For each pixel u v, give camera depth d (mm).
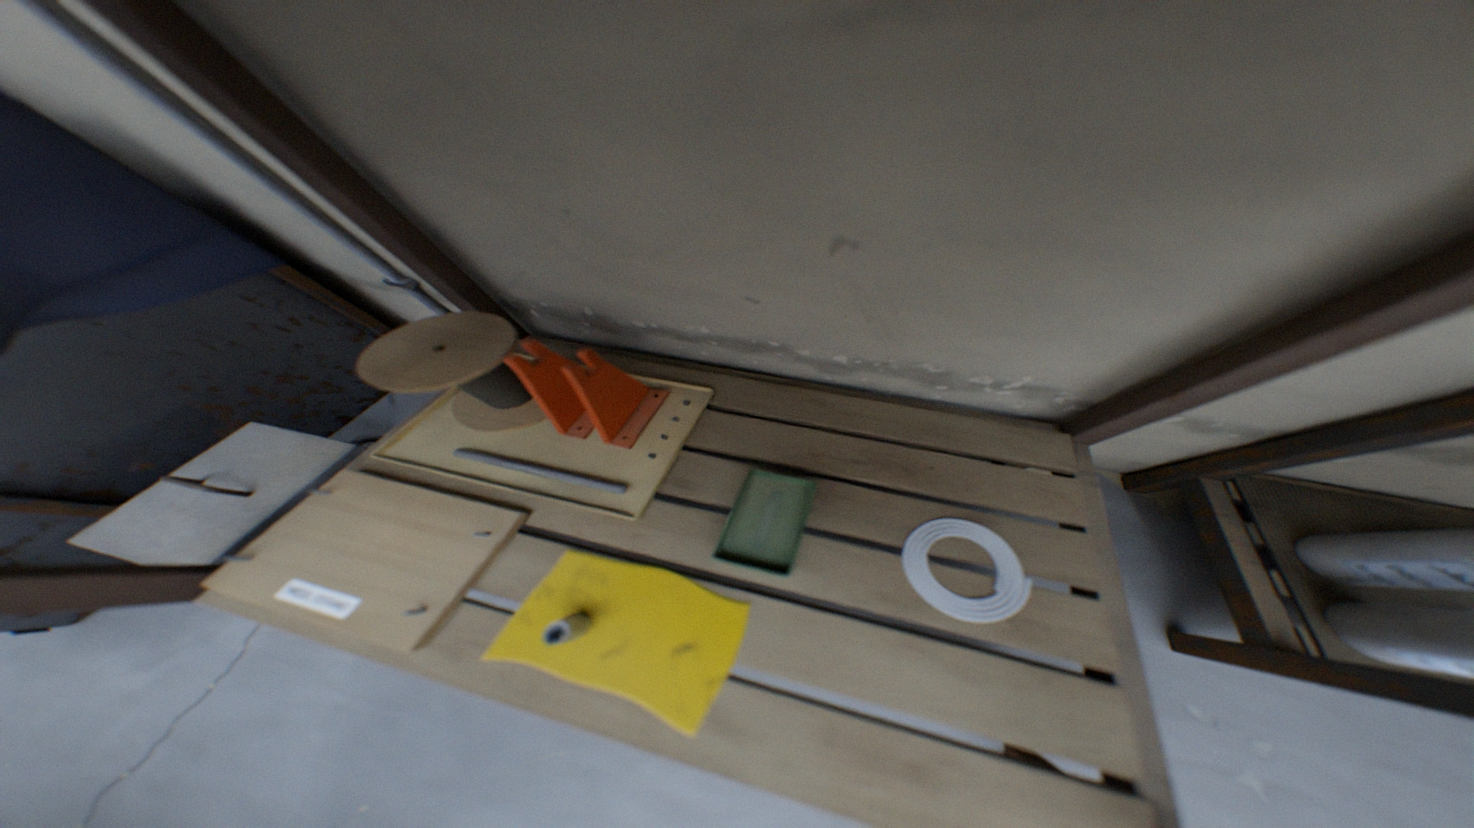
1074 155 262
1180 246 304
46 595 312
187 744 471
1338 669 385
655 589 402
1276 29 192
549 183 388
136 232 351
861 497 473
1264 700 504
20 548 493
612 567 416
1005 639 374
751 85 267
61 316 364
